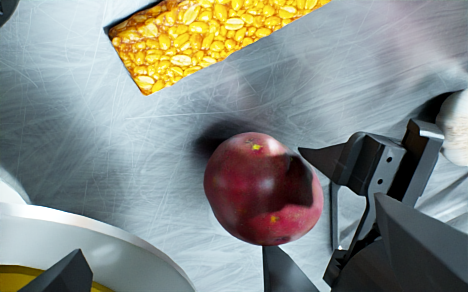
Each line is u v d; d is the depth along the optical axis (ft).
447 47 1.318
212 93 1.129
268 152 1.090
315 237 1.665
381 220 0.464
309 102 1.259
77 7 0.896
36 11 0.874
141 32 0.916
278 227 1.129
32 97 0.974
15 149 1.033
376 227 0.965
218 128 1.202
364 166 0.919
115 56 0.984
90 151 1.106
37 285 0.438
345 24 1.144
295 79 1.194
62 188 1.143
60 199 1.161
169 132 1.154
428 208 1.797
